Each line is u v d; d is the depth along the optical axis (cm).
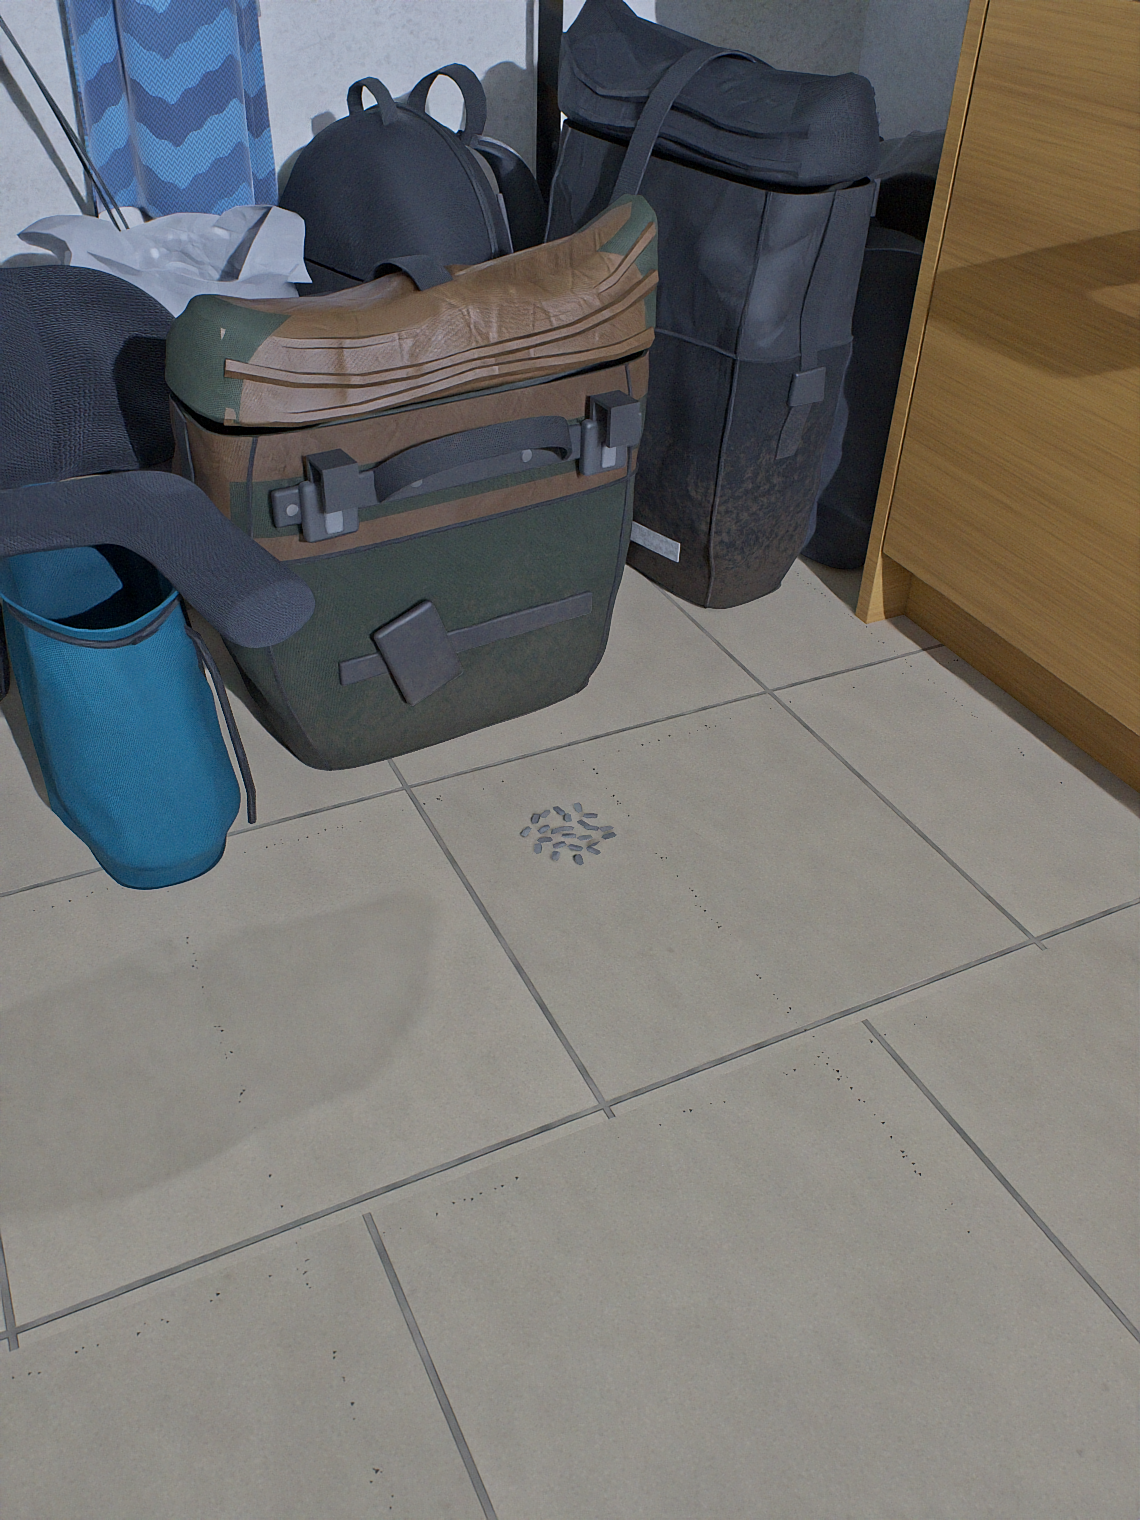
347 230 121.7
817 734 107.5
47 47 120.3
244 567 77.8
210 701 86.3
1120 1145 75.6
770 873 93.6
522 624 101.0
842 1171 73.6
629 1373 63.9
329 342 82.1
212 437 82.7
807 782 102.3
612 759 103.9
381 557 91.2
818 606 124.3
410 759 103.1
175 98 122.3
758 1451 61.1
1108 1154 75.1
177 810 84.7
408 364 85.0
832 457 121.2
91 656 77.5
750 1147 74.7
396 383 84.9
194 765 83.5
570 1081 78.1
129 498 81.8
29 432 101.0
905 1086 78.6
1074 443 94.0
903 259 109.5
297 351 81.4
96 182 126.7
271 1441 60.8
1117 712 96.5
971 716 110.3
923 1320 66.6
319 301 84.8
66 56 121.4
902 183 116.1
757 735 107.1
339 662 94.0
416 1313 66.1
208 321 79.9
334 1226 69.9
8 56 119.4
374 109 122.4
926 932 89.2
